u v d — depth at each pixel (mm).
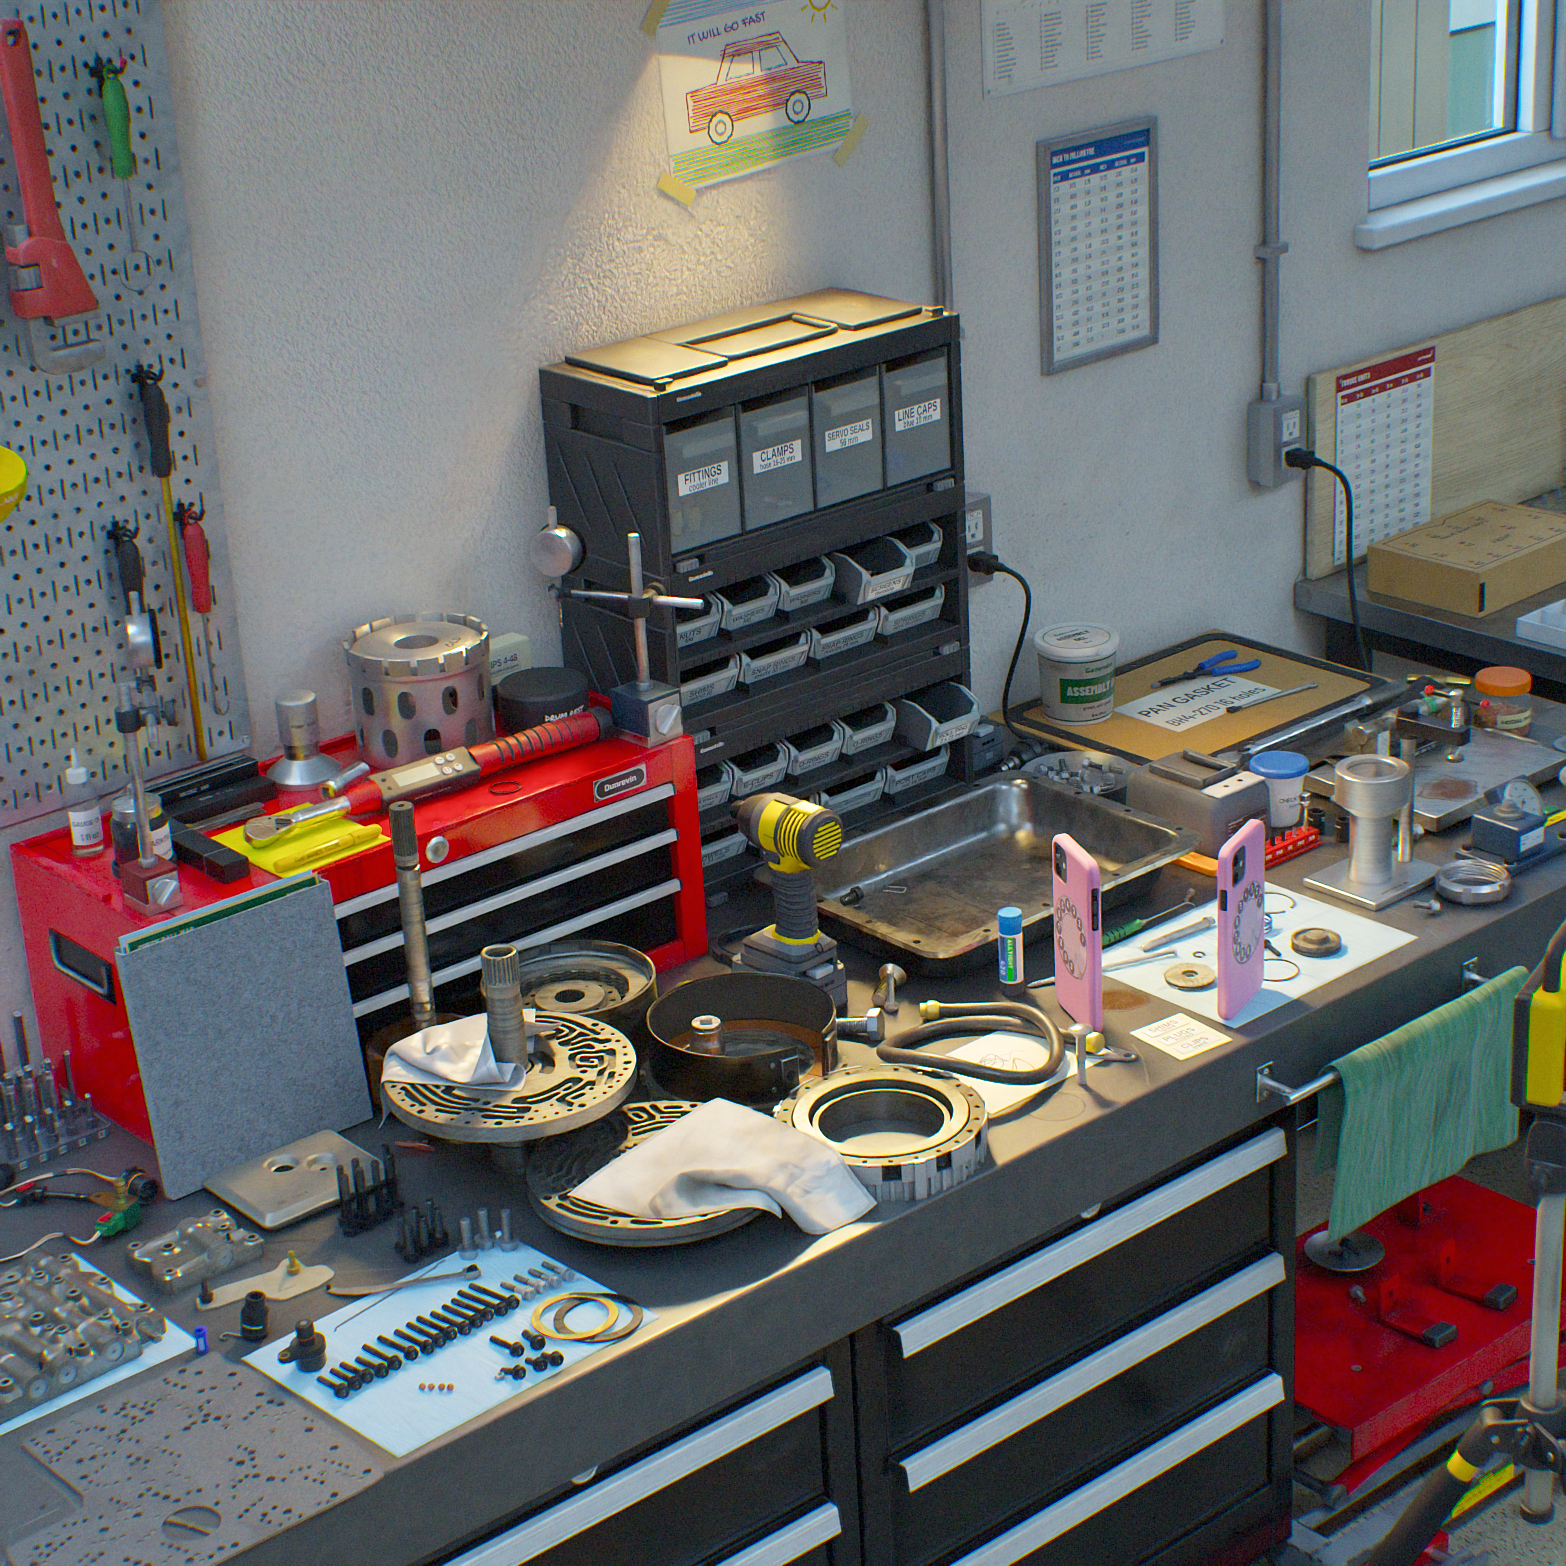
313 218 3280
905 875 3681
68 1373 2760
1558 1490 3976
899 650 3730
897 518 3671
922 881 3667
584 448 3495
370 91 3285
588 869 3362
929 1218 2999
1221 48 4119
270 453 3321
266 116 3212
